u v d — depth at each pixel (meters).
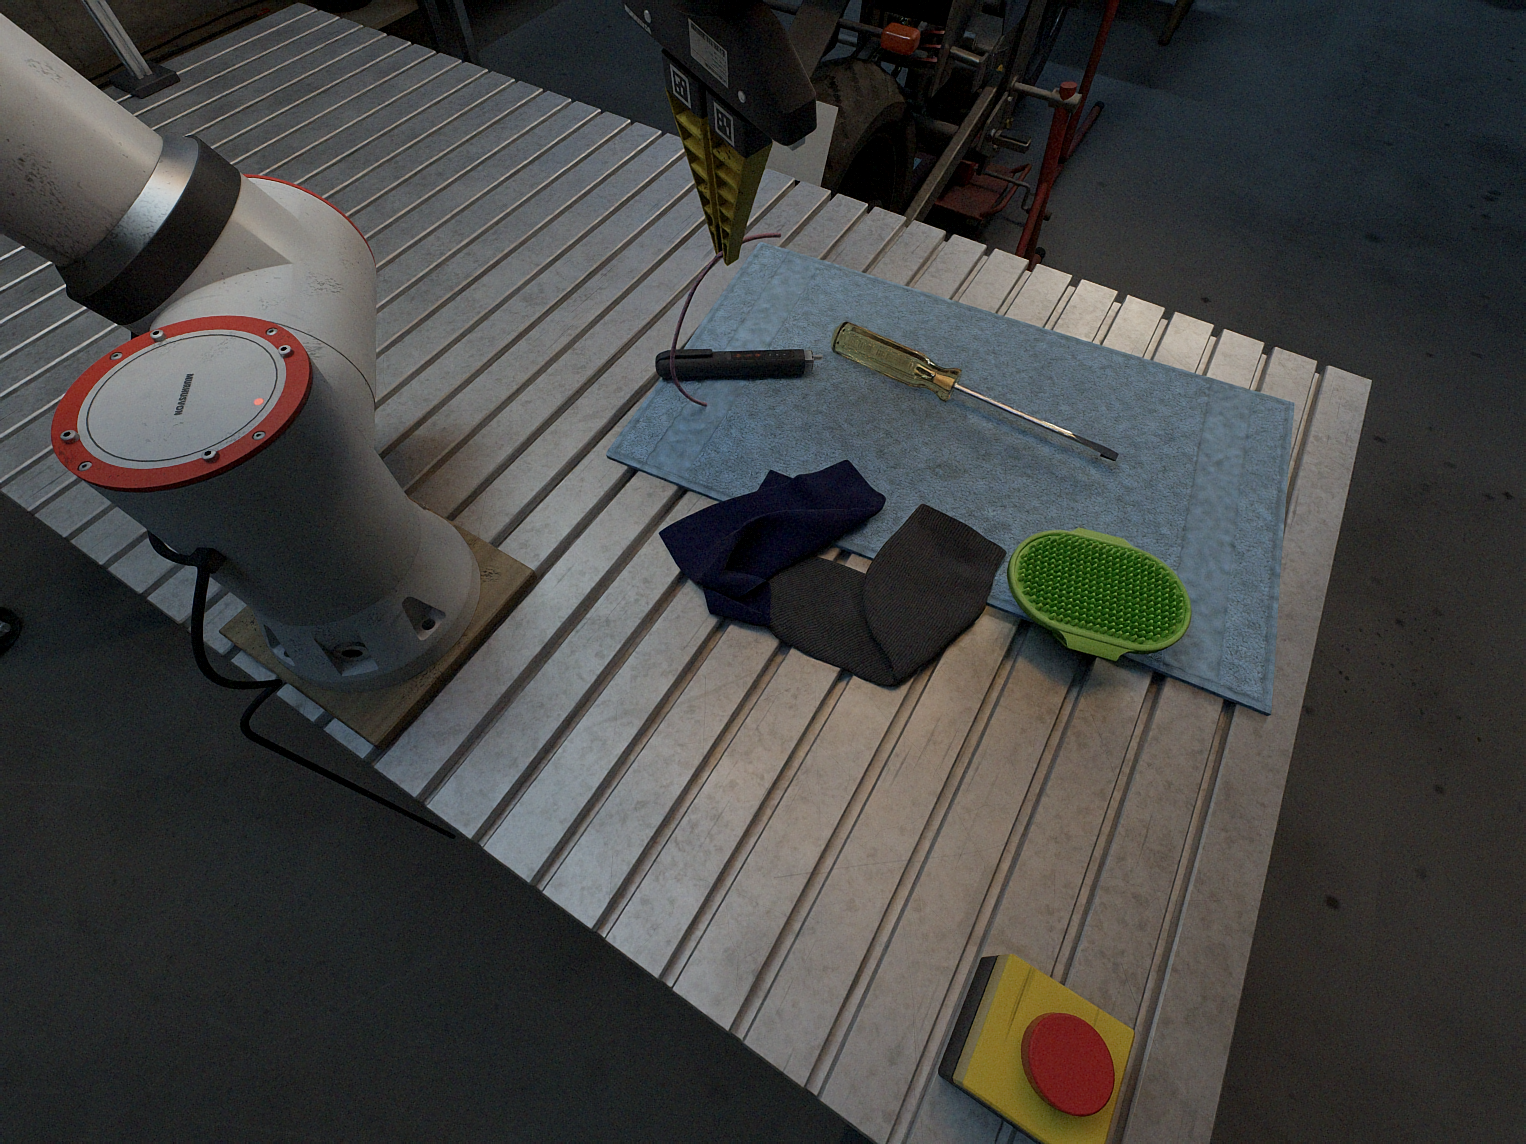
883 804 0.461
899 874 0.439
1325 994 1.053
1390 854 1.156
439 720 0.488
